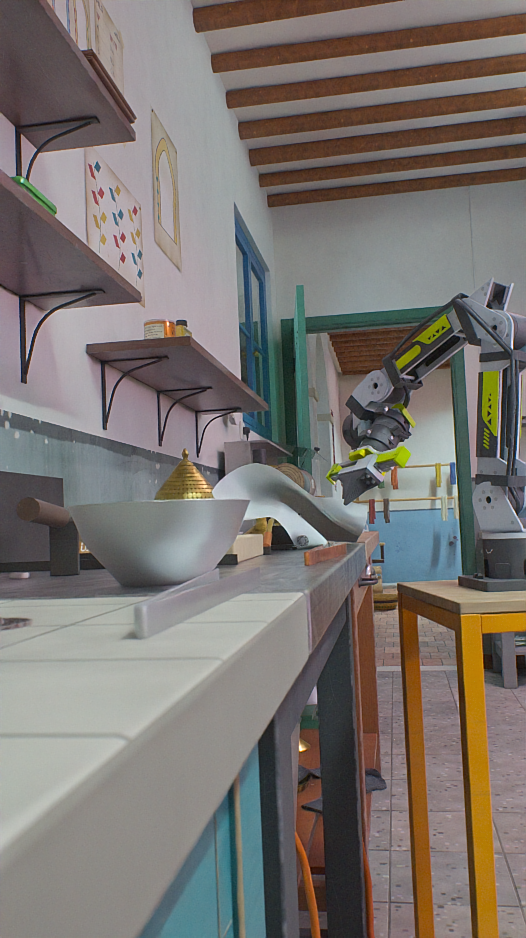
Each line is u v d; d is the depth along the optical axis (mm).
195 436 2760
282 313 4982
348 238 4939
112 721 193
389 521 10316
